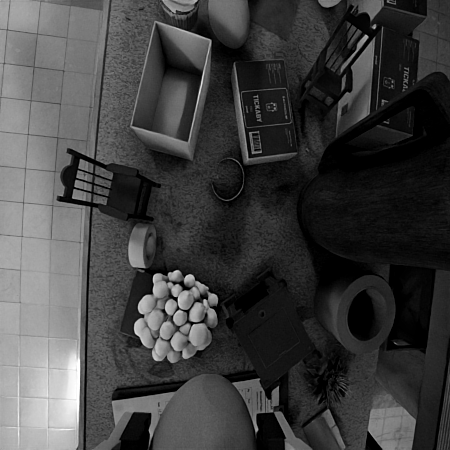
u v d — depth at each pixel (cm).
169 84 23.9
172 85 23.9
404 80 21.1
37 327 96.3
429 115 10.1
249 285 26.1
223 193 25.3
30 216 94.4
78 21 94.0
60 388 98.5
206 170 24.9
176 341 15.8
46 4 91.8
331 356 26.5
